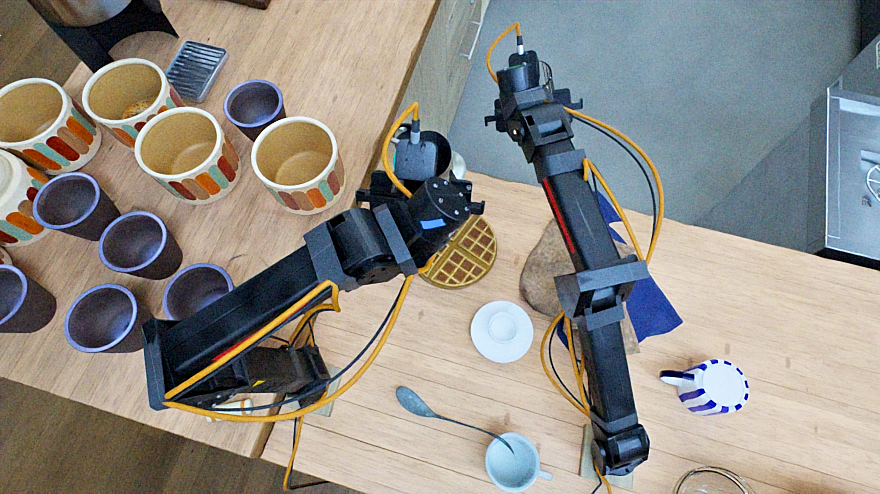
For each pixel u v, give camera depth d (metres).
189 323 0.544
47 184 0.980
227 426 0.902
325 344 1.006
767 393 0.963
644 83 2.323
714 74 2.338
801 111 2.254
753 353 0.991
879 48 1.915
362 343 1.006
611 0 2.521
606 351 0.749
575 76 2.343
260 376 0.679
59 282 1.010
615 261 0.672
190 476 1.713
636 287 1.035
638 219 1.104
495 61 2.382
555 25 2.463
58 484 1.709
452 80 1.892
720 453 0.923
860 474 0.909
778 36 2.420
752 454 0.922
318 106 1.168
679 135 2.213
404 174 0.606
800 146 1.270
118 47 1.241
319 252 0.523
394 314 0.553
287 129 1.018
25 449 1.752
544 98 0.765
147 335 0.547
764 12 2.478
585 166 0.701
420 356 0.995
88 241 1.043
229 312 0.537
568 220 0.693
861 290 1.038
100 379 0.936
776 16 2.468
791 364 0.983
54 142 1.014
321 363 0.861
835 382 0.969
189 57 1.225
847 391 0.963
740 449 0.926
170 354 0.539
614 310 0.730
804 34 2.422
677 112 2.260
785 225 1.240
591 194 0.703
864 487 0.901
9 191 0.956
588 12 2.493
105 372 0.941
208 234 1.046
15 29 2.484
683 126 2.231
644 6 2.504
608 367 0.756
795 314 1.020
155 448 1.748
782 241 1.234
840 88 2.119
